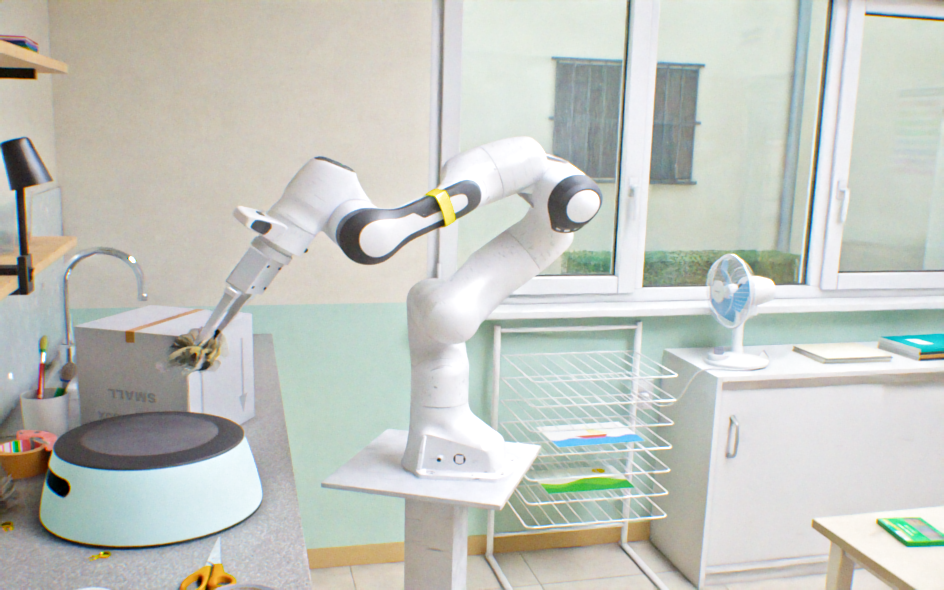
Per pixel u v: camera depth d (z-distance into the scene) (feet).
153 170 9.168
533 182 5.501
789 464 10.176
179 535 4.772
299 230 4.978
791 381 9.930
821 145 11.053
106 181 9.083
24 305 7.370
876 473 10.604
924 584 5.591
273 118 9.343
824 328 11.440
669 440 10.827
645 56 10.164
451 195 5.085
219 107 9.195
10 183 4.360
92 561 4.566
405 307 10.087
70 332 7.942
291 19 9.187
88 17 8.738
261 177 9.435
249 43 9.138
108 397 6.228
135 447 4.962
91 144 8.979
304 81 9.341
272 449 6.251
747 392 9.851
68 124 8.891
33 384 7.629
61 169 8.959
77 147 8.953
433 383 5.745
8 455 5.505
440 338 5.478
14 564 4.505
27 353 7.433
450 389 5.767
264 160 9.407
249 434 6.543
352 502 10.409
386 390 10.231
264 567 4.563
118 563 4.554
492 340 10.411
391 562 10.664
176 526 4.764
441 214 5.077
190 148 9.210
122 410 6.218
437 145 9.886
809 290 11.369
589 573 10.521
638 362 10.694
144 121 9.053
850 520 6.530
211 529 4.879
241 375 6.698
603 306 10.478
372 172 9.697
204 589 4.289
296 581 4.431
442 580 6.015
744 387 9.803
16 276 4.422
